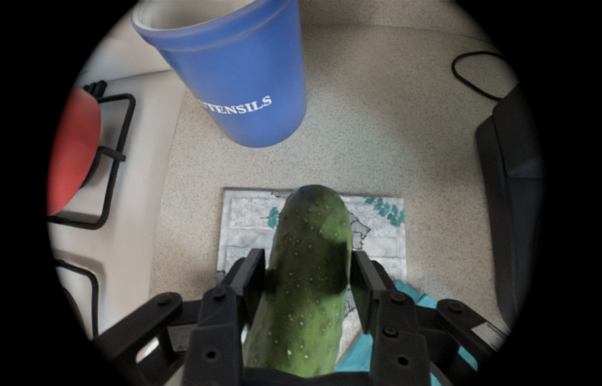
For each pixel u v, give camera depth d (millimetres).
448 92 258
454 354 63
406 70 270
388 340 50
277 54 150
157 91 320
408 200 235
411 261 222
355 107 264
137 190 286
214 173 263
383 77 270
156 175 288
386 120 257
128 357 50
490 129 207
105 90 337
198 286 236
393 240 224
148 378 59
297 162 256
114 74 320
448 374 60
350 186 244
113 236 276
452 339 62
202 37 112
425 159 243
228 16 106
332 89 273
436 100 257
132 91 327
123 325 58
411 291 205
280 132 241
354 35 289
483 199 227
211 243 245
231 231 242
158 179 287
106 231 278
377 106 262
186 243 248
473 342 51
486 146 215
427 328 65
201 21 192
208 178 262
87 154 243
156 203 279
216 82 152
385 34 285
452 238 222
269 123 216
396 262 219
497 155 200
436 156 243
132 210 281
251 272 93
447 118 251
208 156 268
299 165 255
